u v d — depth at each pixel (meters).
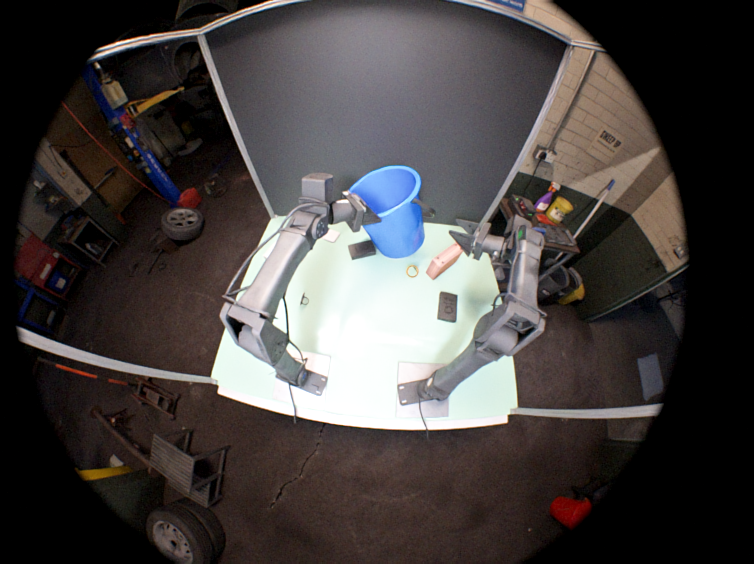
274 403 0.591
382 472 1.034
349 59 0.419
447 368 0.441
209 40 0.321
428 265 0.858
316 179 0.378
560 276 1.313
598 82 0.337
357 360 0.663
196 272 2.030
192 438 1.114
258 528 0.757
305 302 0.791
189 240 2.340
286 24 0.321
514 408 0.510
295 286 0.832
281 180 0.860
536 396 1.168
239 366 0.656
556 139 0.710
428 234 0.957
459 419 0.531
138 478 0.644
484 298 0.757
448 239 0.935
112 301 1.852
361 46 0.382
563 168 0.834
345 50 0.395
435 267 0.747
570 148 0.710
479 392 0.567
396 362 0.652
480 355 0.345
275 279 0.311
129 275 2.042
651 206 0.594
